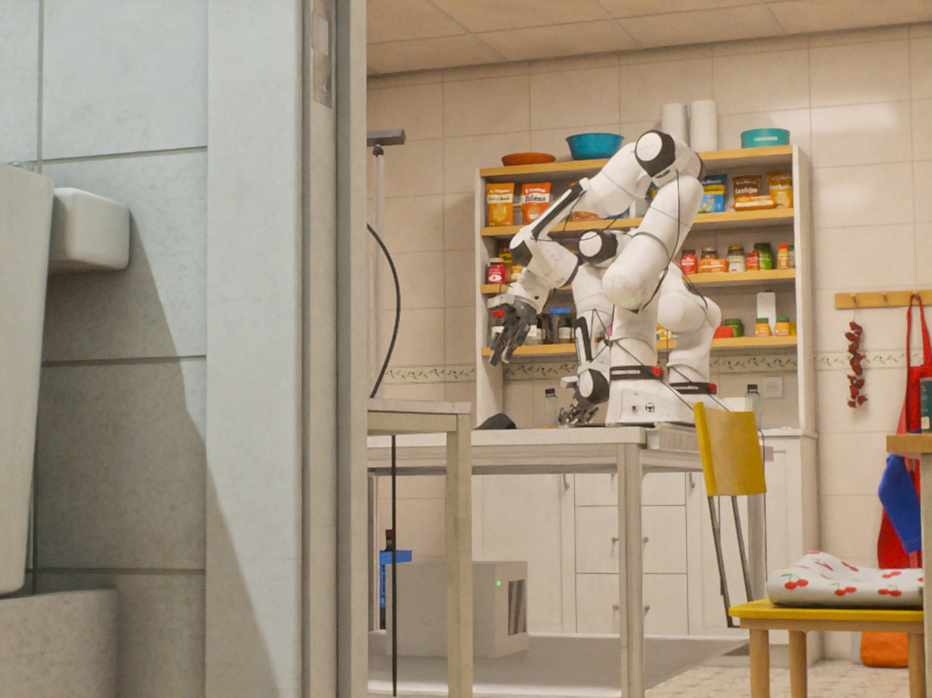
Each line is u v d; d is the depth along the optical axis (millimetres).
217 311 1199
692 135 6966
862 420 6844
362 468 1233
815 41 7027
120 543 1222
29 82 1278
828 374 6903
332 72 1238
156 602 1208
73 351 1247
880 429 6817
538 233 4265
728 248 6990
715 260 6809
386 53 7294
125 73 1251
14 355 1102
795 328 6867
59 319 1253
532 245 4257
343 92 1241
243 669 1170
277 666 1162
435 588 4546
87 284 1247
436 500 7417
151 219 1234
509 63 7457
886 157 6894
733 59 7135
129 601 1215
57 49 1272
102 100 1255
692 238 7133
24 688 1107
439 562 4696
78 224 1170
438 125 7553
